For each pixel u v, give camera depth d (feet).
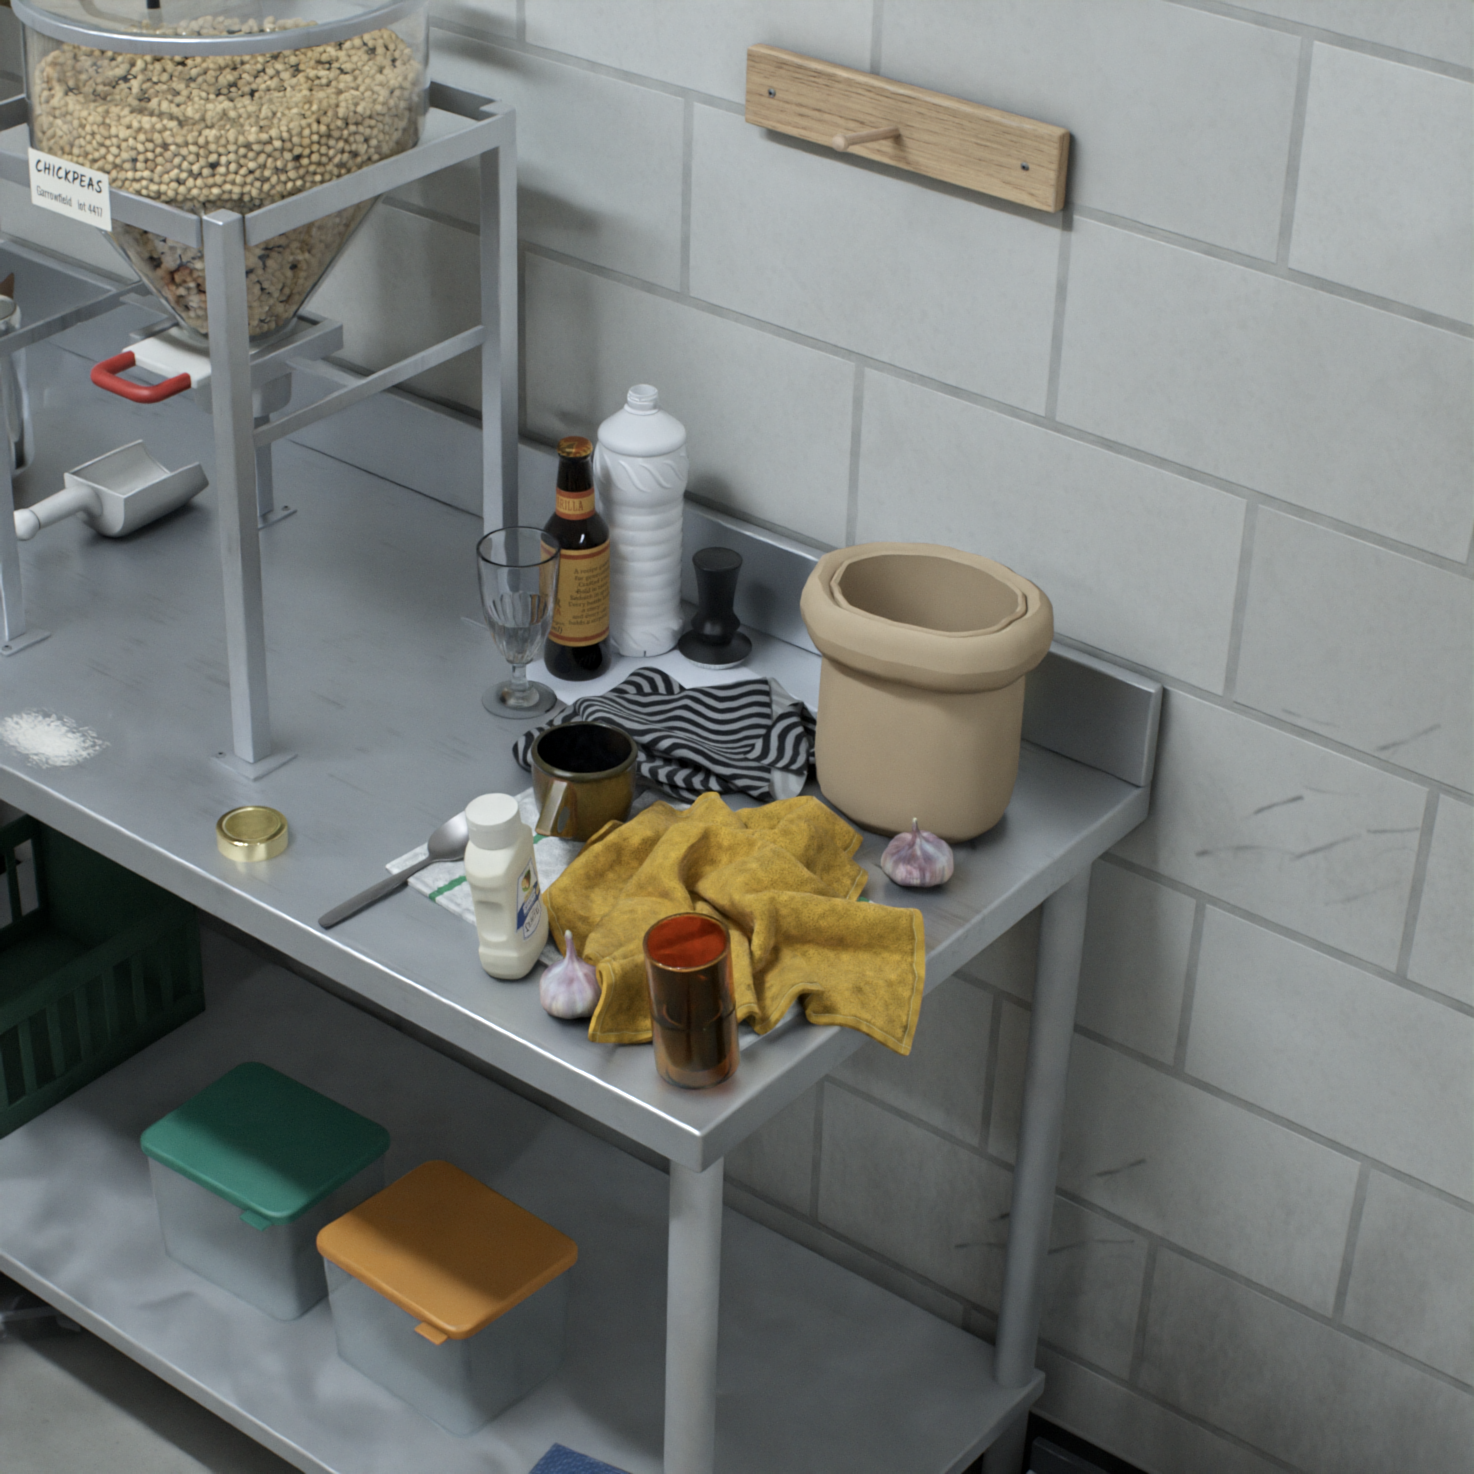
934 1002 9.778
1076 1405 10.131
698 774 8.749
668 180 9.071
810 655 9.381
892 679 8.180
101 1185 10.668
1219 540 8.339
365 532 9.997
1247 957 8.877
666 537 9.149
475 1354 9.998
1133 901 9.070
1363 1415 9.318
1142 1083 9.345
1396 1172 8.844
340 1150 10.061
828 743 8.489
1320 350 7.884
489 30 9.279
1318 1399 9.412
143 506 9.843
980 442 8.730
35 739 8.859
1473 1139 8.612
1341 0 7.424
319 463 10.418
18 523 9.557
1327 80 7.543
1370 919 8.534
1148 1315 9.740
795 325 8.990
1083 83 8.008
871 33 8.378
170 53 7.863
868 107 8.391
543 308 9.621
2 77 10.885
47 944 11.866
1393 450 7.867
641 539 9.122
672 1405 8.130
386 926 8.109
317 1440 9.633
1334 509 8.058
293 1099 10.283
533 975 7.939
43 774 8.702
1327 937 8.658
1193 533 8.385
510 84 9.316
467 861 7.733
